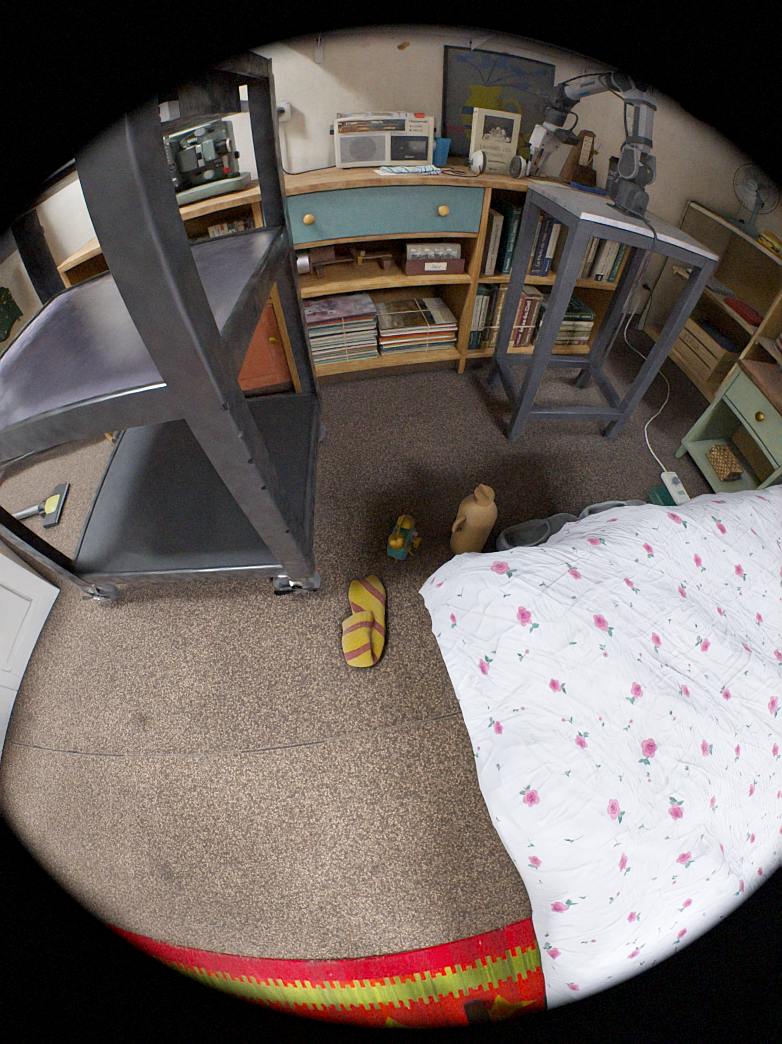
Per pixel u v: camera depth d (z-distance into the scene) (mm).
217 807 634
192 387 319
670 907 253
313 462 875
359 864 594
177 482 841
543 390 1335
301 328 828
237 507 806
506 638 476
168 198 185
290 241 606
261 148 443
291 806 653
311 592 842
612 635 444
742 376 809
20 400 336
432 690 796
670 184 944
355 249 1035
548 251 986
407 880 577
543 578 516
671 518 577
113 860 503
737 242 1096
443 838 628
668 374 1475
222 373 336
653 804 345
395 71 584
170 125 248
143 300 229
